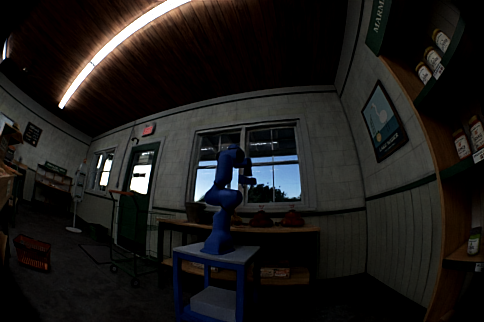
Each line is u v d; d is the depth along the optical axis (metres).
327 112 1.913
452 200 0.212
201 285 1.319
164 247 1.779
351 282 1.085
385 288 0.644
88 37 0.954
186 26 1.287
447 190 0.238
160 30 1.270
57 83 1.368
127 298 0.691
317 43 1.442
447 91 0.222
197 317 0.546
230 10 1.143
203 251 0.716
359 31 0.914
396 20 0.351
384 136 1.004
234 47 1.619
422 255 0.405
